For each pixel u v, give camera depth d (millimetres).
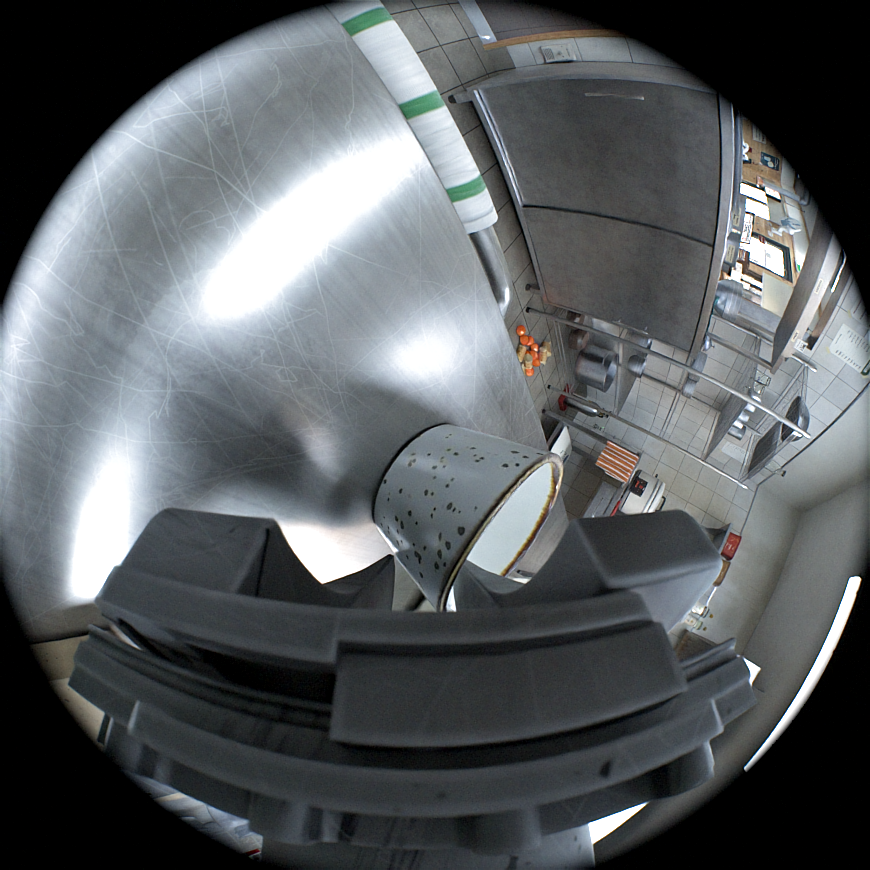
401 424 129
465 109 837
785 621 1193
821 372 857
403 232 88
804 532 1490
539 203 1060
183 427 68
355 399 107
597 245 1057
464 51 648
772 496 1875
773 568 1661
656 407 2375
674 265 877
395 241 88
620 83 415
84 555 53
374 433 120
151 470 65
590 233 1026
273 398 85
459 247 107
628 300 1201
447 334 124
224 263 58
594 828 948
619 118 532
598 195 857
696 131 404
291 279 73
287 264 70
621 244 972
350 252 80
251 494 92
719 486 2170
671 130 458
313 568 127
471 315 129
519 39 565
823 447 1106
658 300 1076
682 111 377
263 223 60
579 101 551
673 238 784
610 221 912
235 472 85
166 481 69
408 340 111
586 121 609
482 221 141
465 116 858
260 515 97
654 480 2100
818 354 818
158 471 66
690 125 400
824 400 929
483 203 133
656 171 621
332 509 121
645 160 612
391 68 70
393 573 135
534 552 460
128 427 56
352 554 143
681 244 780
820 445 1125
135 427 58
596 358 1999
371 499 135
